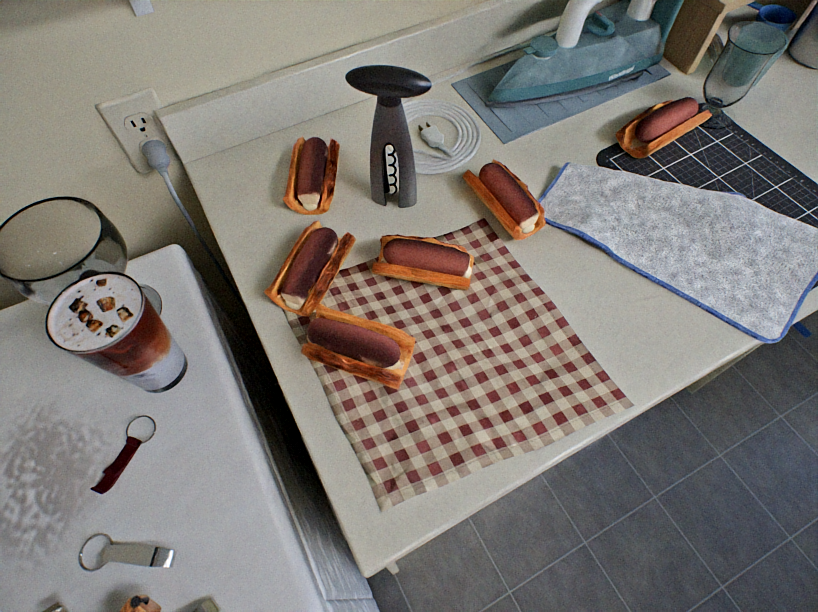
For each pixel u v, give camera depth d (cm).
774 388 148.0
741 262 60.6
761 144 71.6
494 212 63.1
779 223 61.6
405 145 58.1
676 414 144.4
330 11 66.7
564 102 76.3
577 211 64.5
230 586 49.7
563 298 59.8
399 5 70.8
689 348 56.4
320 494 104.0
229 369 62.1
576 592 122.8
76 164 66.2
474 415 52.7
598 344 56.8
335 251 59.3
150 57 60.5
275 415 88.6
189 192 77.9
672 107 68.7
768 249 60.3
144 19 57.2
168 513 53.1
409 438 51.6
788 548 127.4
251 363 89.5
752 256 60.4
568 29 70.5
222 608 48.8
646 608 121.1
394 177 64.2
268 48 66.5
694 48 76.7
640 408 53.1
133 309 48.6
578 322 58.2
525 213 61.2
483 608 121.3
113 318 48.1
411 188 64.1
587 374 54.9
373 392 54.1
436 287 60.6
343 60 70.6
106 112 62.4
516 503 132.9
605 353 56.2
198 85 65.8
